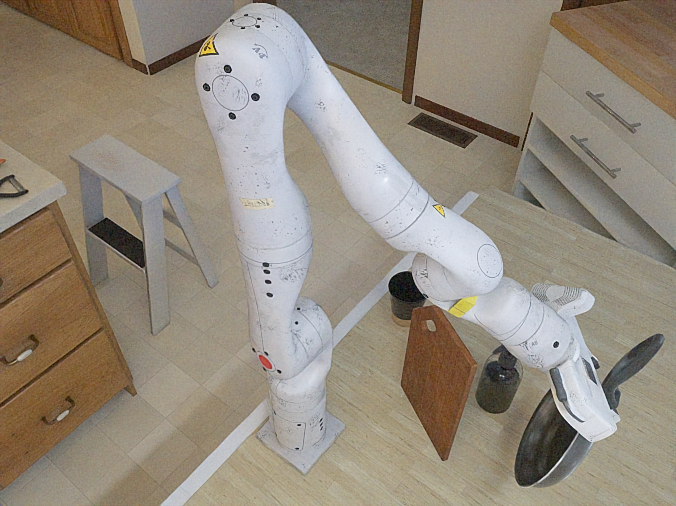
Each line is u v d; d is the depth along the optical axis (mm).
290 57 546
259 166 592
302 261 707
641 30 1781
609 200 1980
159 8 3203
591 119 1822
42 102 3141
